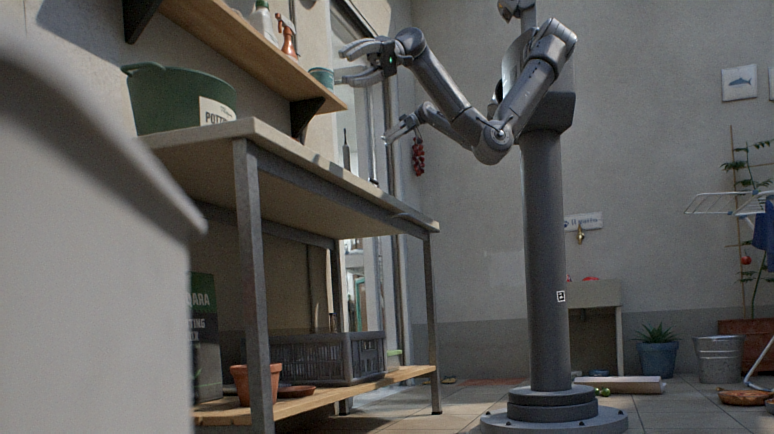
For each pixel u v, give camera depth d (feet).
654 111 11.757
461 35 12.709
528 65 5.473
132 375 1.014
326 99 7.611
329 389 5.490
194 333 4.793
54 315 0.695
